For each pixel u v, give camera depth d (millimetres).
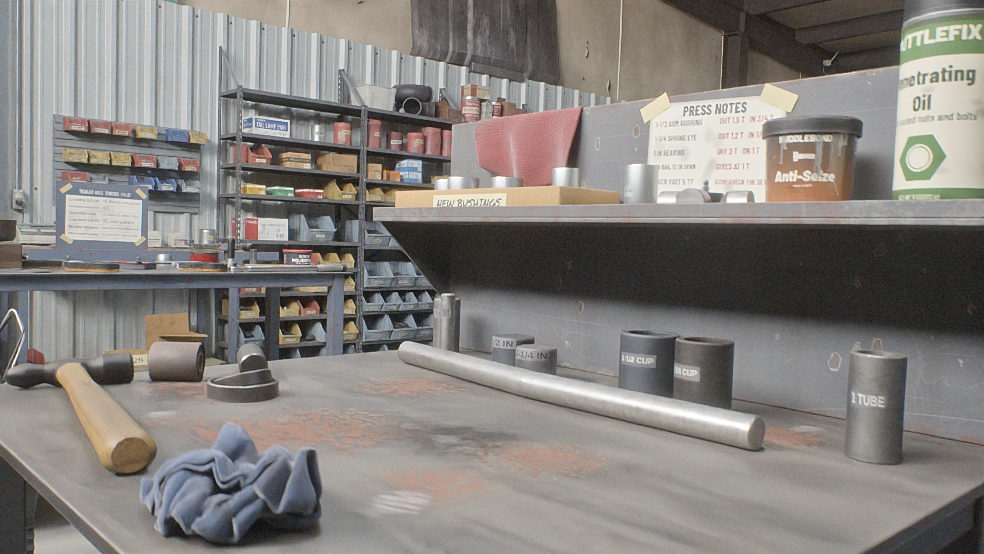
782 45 9653
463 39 6525
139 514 408
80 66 4699
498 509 433
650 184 753
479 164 997
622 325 866
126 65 4864
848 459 561
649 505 448
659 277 830
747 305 757
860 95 677
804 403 716
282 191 5203
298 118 5637
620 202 866
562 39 7517
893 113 658
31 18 4503
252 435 574
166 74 5024
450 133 6076
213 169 5258
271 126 5163
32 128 4547
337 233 5820
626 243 861
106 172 4784
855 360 560
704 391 673
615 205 716
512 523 412
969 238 618
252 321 5091
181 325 4970
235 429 435
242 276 2887
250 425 603
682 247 809
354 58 5904
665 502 454
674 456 554
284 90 5533
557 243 935
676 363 692
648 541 393
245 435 434
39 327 4637
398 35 6320
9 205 4500
